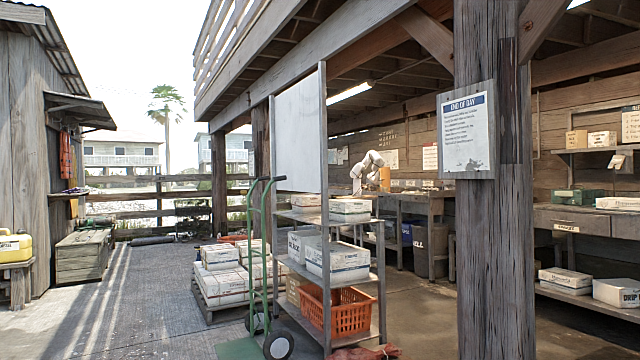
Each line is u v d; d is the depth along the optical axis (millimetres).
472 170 1329
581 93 3115
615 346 2361
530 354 1336
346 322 2356
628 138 2777
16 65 3440
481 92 1287
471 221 1369
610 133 2757
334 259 2131
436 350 2325
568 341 2431
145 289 3720
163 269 4508
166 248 5835
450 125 1419
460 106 1373
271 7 2585
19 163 3446
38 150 3531
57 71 4495
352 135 6539
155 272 4375
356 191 4167
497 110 1315
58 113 4379
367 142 6100
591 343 2402
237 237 4737
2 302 3406
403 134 5243
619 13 2479
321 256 2236
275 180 2237
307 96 2288
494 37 1317
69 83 5100
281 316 2924
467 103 1343
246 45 3234
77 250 3911
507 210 1304
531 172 1337
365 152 6165
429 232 3729
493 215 1321
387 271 4193
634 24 2608
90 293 3642
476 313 1362
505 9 1301
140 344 2500
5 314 3145
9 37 3420
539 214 2724
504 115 1306
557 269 2850
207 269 3275
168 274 4270
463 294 1404
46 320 2981
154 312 3081
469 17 1363
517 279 1297
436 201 3794
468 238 1381
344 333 2190
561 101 3261
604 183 2975
